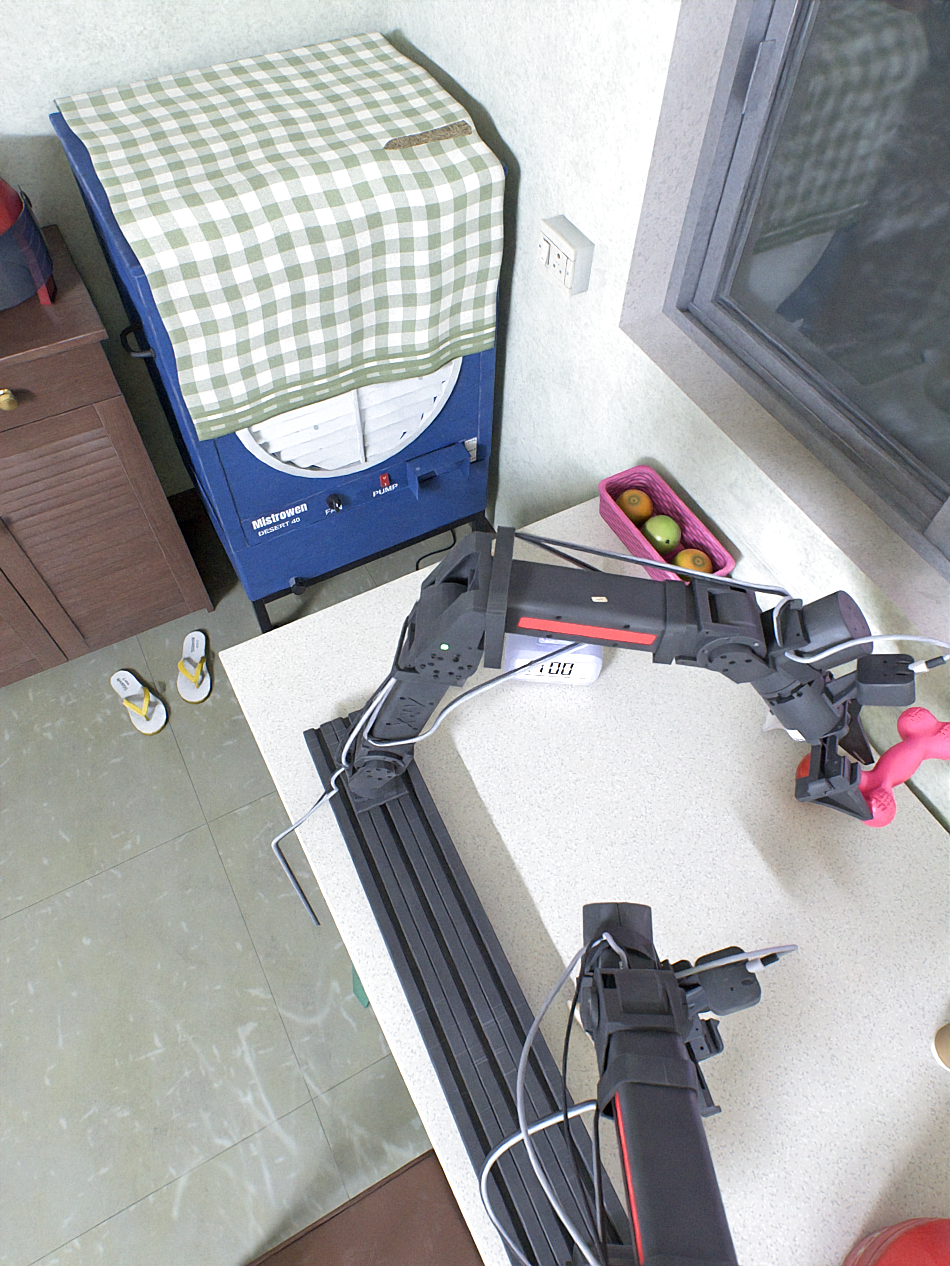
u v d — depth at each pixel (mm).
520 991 923
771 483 1148
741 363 1264
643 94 1073
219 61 1529
